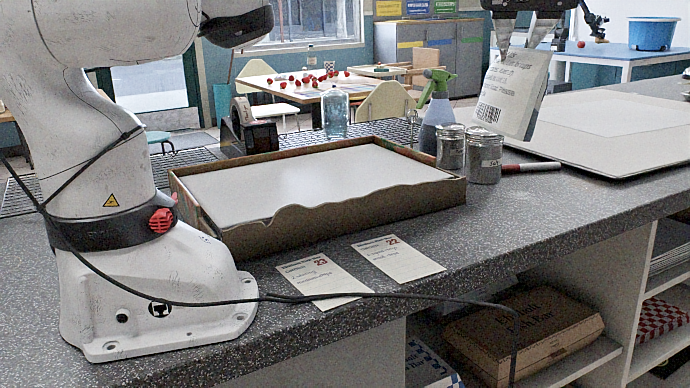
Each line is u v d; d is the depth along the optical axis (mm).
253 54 5644
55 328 581
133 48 467
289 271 688
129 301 531
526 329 1008
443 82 1125
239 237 699
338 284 653
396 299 640
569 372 996
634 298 1021
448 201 874
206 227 726
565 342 1004
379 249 741
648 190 928
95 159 488
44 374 506
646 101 1613
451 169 1076
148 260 530
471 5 6909
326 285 652
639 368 1143
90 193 499
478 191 953
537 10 714
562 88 4736
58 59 475
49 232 522
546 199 904
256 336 558
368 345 655
